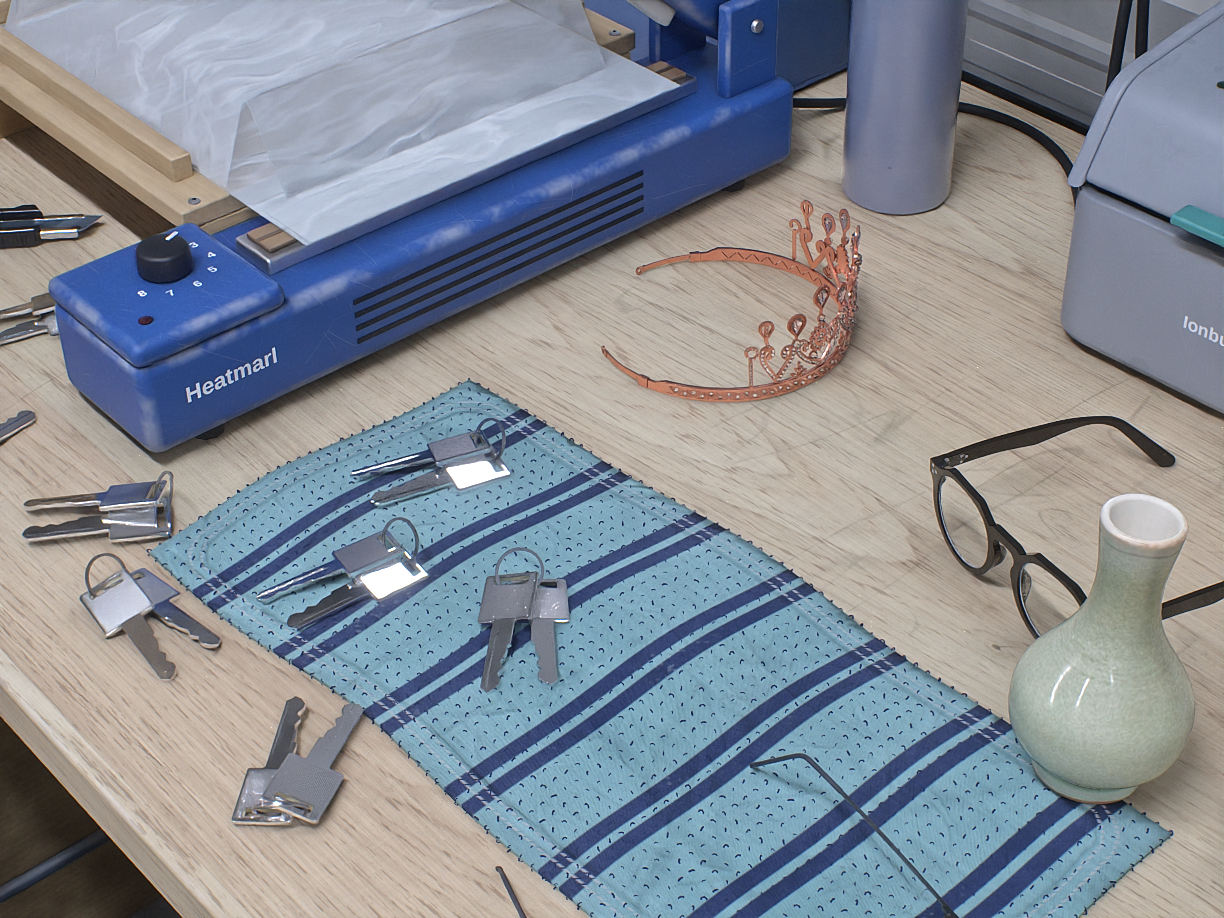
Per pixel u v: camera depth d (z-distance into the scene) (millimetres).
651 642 907
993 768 843
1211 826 819
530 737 860
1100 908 786
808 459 1016
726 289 1141
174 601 936
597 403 1056
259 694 886
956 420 1040
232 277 1017
